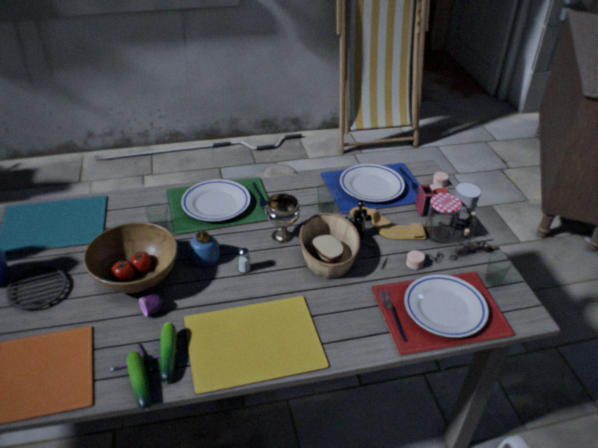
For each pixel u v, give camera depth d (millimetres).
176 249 1691
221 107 3705
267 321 1619
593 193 2834
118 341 1550
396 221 2011
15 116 3406
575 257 3007
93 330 1576
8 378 1431
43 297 1667
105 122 3577
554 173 2892
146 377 1427
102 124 3580
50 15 3060
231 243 1889
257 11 3362
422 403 2271
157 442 2098
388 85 3659
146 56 3374
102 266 1719
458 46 4985
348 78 3789
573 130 2676
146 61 3393
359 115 3673
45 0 3004
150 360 1504
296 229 1958
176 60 3435
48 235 1880
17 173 3460
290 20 3444
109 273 1720
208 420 2180
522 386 2346
